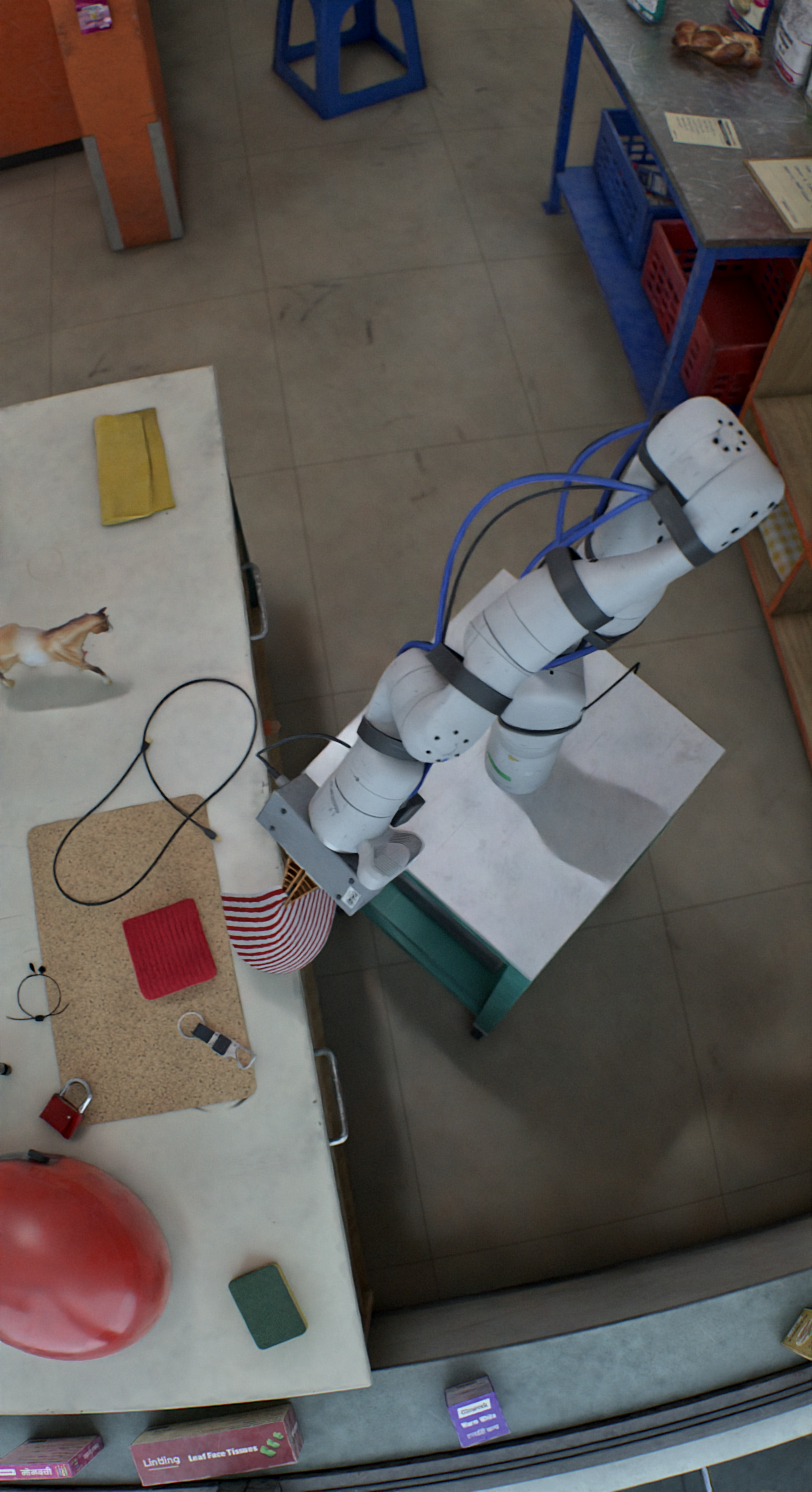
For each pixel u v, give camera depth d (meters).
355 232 2.927
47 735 1.500
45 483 1.634
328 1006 2.248
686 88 2.075
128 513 1.597
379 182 2.999
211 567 1.582
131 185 2.688
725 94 2.074
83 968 1.394
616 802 1.511
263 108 3.132
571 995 2.253
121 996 1.383
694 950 2.281
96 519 1.611
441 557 2.579
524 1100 2.185
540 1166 2.141
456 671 0.942
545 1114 2.175
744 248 1.959
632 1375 1.323
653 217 2.493
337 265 2.883
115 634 1.549
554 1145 2.154
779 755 2.420
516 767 1.418
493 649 0.934
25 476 1.639
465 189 2.989
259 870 1.439
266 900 1.197
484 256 2.894
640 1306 1.559
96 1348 1.080
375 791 1.026
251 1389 1.223
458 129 3.086
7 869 1.439
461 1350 1.502
